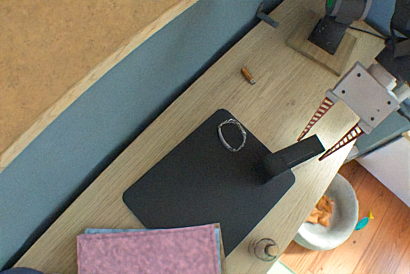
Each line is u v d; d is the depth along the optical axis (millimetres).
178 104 578
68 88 300
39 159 359
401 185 1193
